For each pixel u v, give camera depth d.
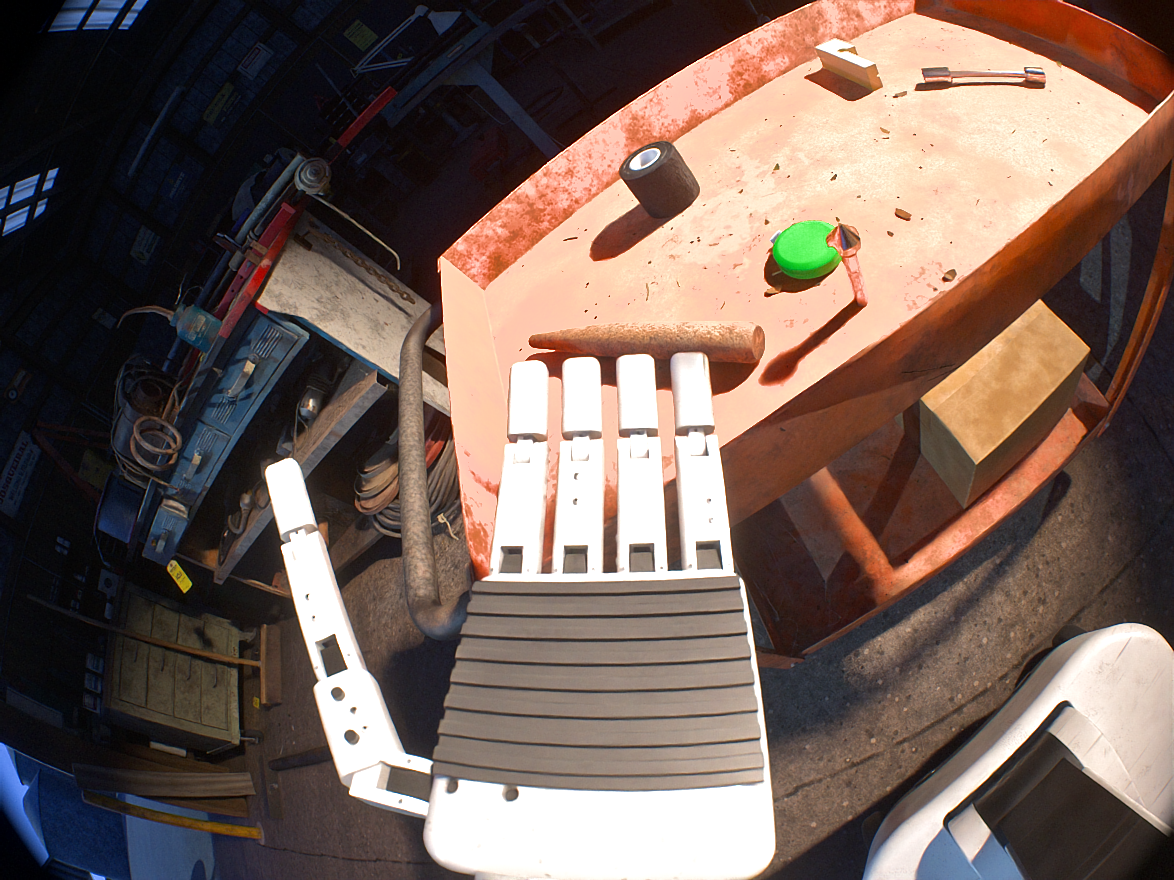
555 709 0.100
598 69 3.129
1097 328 0.659
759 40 0.375
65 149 2.554
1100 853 0.091
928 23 0.315
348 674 0.115
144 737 1.925
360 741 0.099
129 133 3.532
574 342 0.366
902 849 0.340
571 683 0.105
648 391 0.173
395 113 1.677
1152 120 0.085
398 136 5.265
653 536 0.149
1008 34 0.239
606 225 0.454
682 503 0.155
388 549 1.825
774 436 0.204
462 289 0.489
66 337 3.936
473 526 0.281
